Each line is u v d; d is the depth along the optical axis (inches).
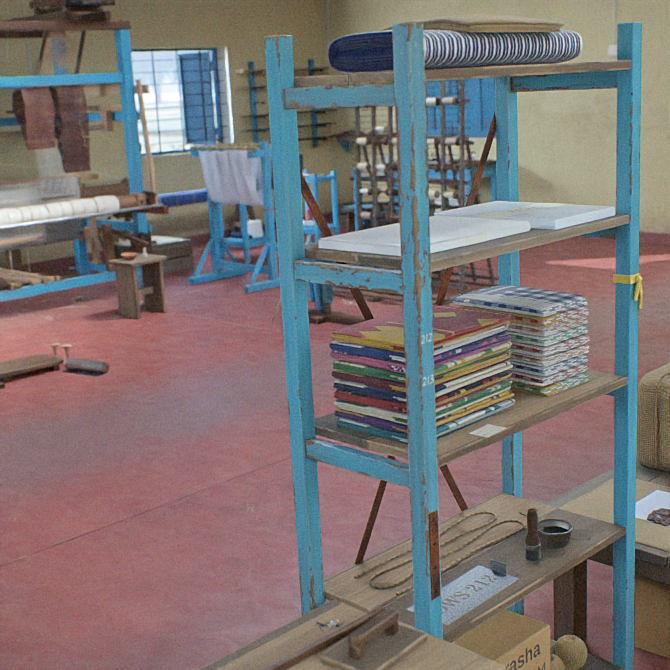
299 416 88.37
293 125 83.62
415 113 73.78
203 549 151.75
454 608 88.73
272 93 82.94
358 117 328.76
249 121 459.76
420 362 77.62
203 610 134.04
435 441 79.99
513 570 95.01
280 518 161.15
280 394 225.48
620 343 99.17
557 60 91.12
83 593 140.30
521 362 95.86
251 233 400.73
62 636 129.44
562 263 360.04
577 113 402.74
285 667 64.66
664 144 380.55
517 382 96.19
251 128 461.03
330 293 288.98
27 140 312.15
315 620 73.48
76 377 247.62
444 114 304.38
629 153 94.68
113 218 417.82
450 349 85.12
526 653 95.67
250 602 135.47
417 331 77.18
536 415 89.45
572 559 96.56
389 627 67.07
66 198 333.98
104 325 301.46
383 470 82.91
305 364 87.87
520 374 95.73
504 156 104.16
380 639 66.66
